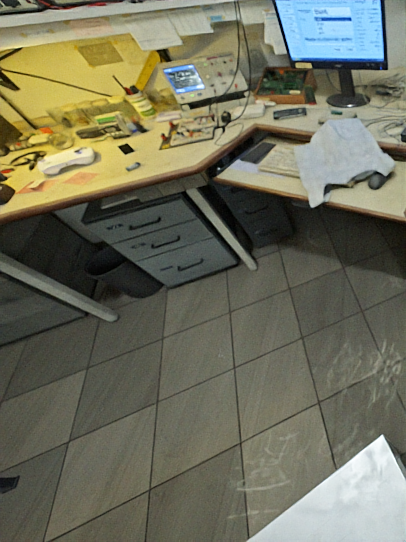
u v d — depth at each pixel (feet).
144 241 4.241
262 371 4.167
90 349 4.476
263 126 4.027
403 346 4.343
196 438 3.639
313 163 3.619
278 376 4.112
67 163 3.337
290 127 3.950
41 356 4.426
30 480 3.411
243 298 5.006
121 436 3.681
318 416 3.758
